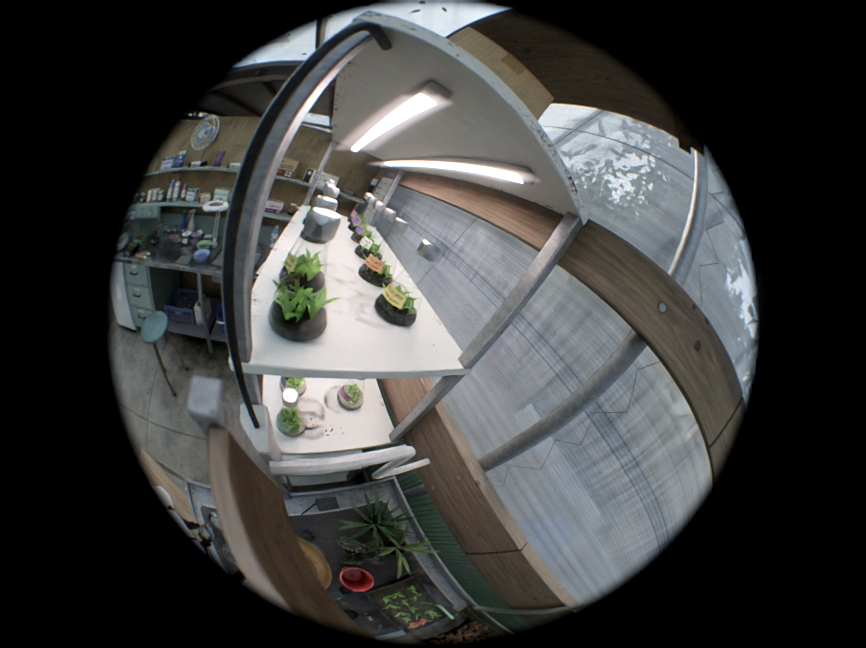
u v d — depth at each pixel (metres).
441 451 0.505
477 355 0.411
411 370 0.341
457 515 0.408
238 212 0.066
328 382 0.666
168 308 0.647
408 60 0.070
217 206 0.547
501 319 0.371
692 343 0.120
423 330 0.464
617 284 0.246
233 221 0.066
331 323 0.322
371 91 0.150
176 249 0.551
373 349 0.331
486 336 0.393
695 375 0.106
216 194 0.701
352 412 0.628
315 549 0.270
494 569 0.245
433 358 0.400
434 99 0.129
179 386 0.625
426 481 0.528
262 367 0.193
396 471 0.433
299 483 0.784
